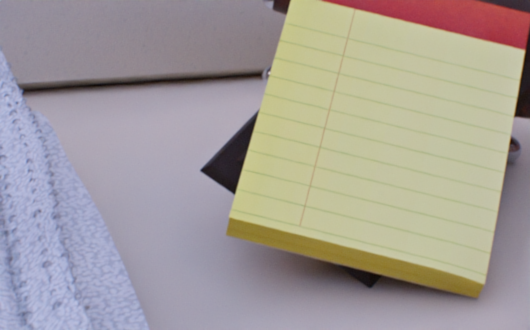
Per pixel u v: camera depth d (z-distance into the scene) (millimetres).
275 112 467
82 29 597
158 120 577
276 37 607
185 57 604
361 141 464
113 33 599
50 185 413
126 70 603
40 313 352
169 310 448
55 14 595
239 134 479
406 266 445
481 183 460
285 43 482
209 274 467
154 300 454
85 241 440
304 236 444
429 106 474
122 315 401
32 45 596
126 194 520
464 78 481
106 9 596
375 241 445
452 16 495
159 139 561
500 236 486
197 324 440
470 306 446
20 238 392
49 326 344
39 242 383
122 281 419
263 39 606
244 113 582
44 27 595
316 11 490
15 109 475
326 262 473
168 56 603
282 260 474
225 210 507
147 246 485
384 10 493
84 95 602
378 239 446
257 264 472
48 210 398
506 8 499
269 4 532
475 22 494
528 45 507
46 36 596
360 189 455
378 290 456
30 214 401
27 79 599
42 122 511
